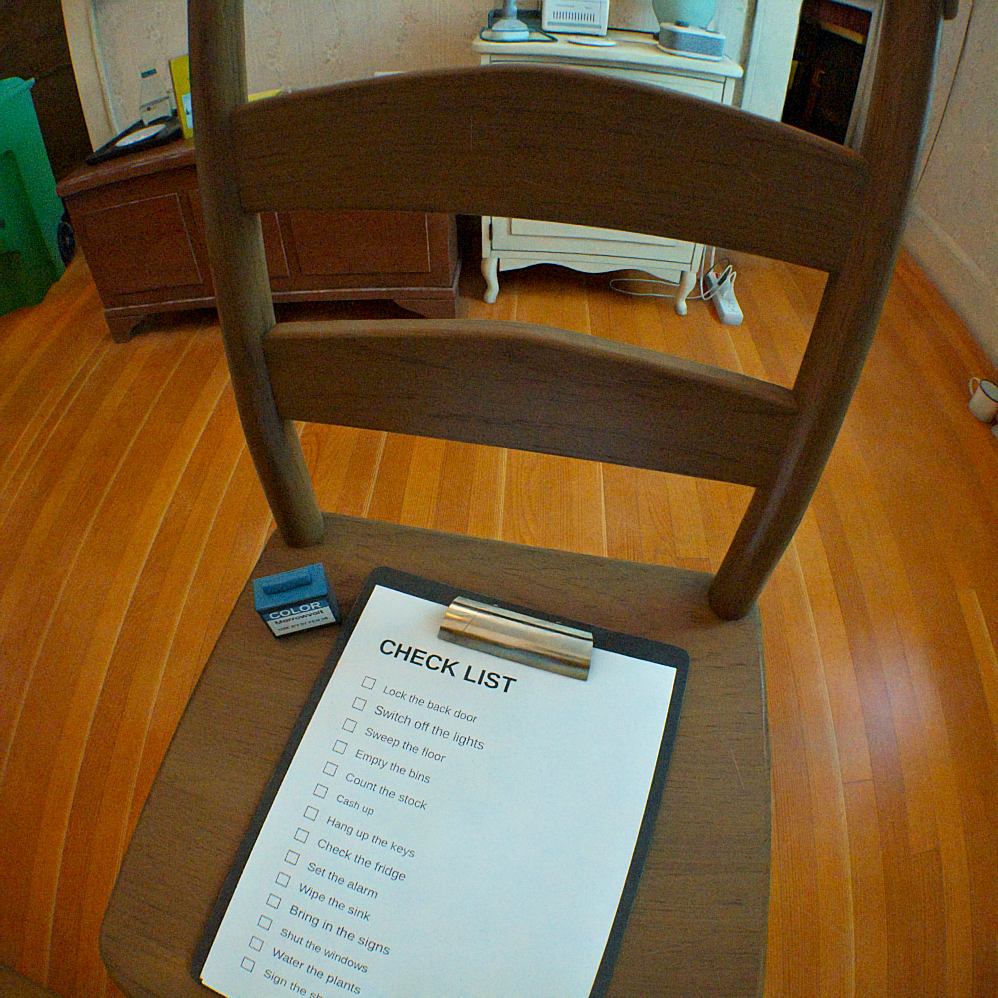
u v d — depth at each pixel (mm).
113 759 726
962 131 1347
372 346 311
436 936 275
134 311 1285
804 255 237
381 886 292
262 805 318
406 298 1283
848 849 667
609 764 342
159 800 314
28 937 511
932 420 1224
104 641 848
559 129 222
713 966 262
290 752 341
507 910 286
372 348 312
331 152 242
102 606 889
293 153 244
